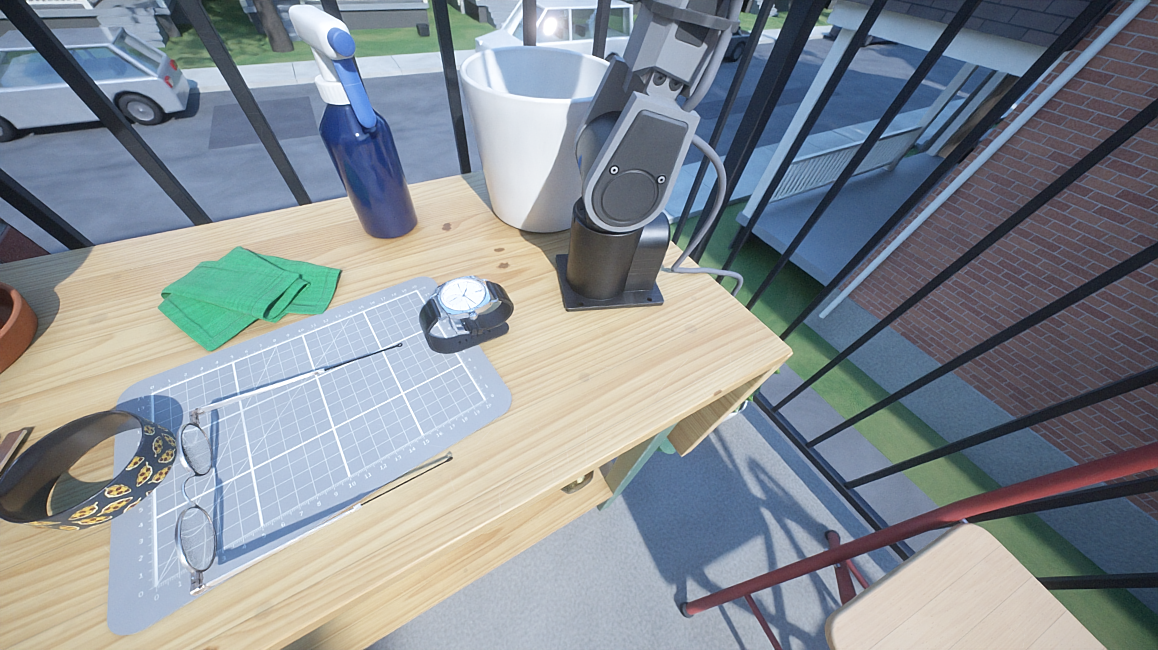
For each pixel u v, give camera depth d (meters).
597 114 0.266
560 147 0.320
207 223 0.419
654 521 0.898
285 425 0.248
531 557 0.832
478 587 0.790
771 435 1.067
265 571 0.198
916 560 0.487
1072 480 0.436
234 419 0.249
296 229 0.386
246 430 0.244
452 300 0.259
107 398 0.255
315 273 0.333
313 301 0.321
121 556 0.196
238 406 0.255
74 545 0.200
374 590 0.202
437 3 0.378
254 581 0.195
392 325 0.310
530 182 0.350
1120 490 0.494
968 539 0.508
